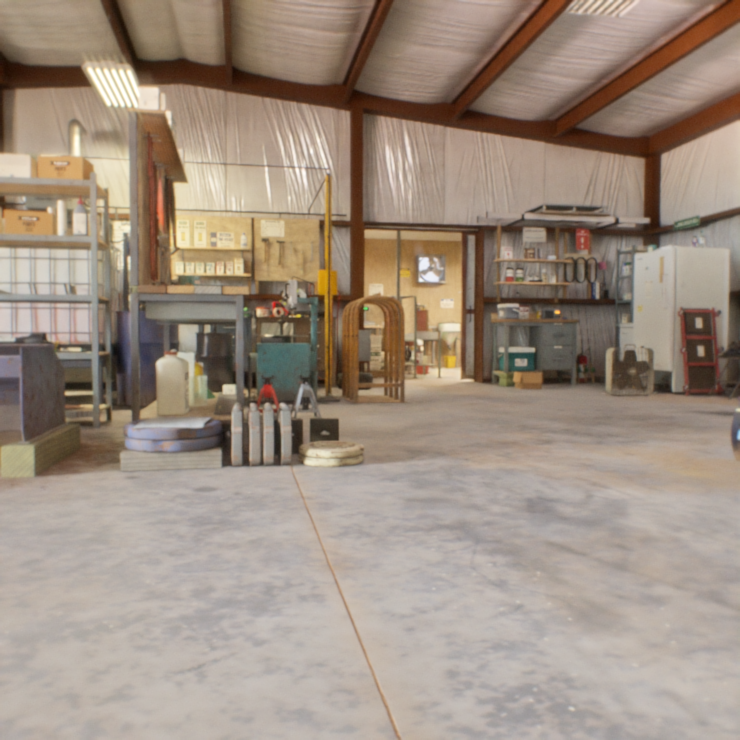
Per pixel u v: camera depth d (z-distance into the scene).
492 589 1.748
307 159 9.660
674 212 10.114
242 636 1.468
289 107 9.607
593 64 7.978
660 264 8.129
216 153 9.447
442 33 7.580
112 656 1.374
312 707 1.186
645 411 6.115
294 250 9.465
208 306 3.827
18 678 1.284
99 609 1.612
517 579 1.822
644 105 9.028
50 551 2.050
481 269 10.030
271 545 2.115
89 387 8.464
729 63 7.630
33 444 3.186
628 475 3.224
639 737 1.099
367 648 1.413
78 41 8.218
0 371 3.152
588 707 1.188
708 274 8.024
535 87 8.781
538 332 9.757
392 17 7.386
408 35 7.706
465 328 10.375
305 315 9.040
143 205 3.794
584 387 9.176
